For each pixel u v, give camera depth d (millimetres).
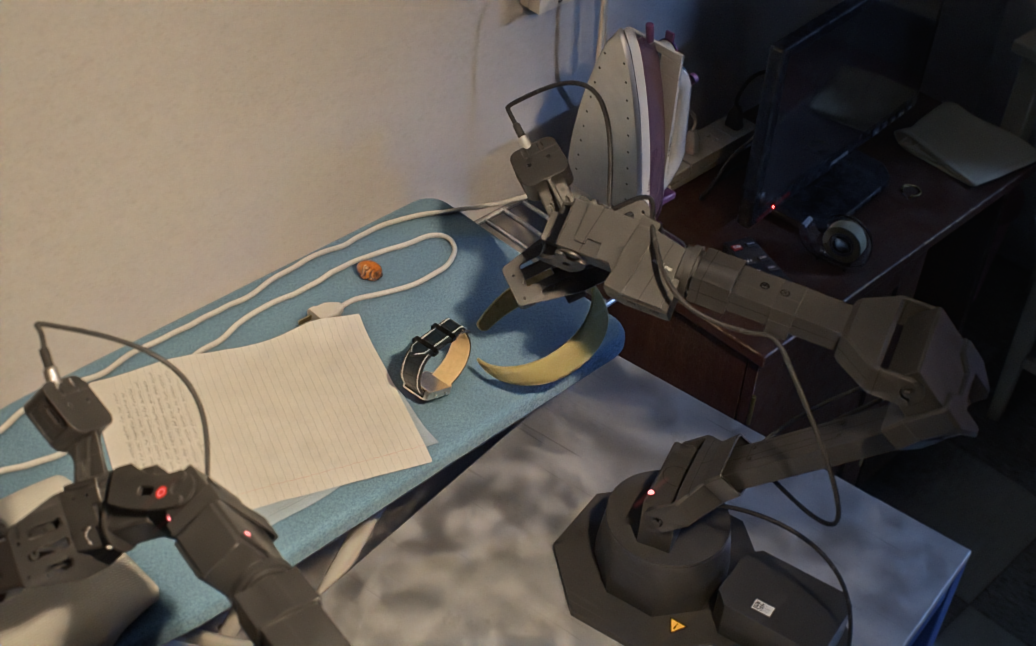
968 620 2285
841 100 1892
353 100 1576
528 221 1951
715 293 1161
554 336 1474
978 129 2169
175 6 1336
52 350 1446
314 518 1267
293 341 1437
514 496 1497
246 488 1287
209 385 1387
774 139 1786
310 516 1269
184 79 1388
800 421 2023
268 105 1487
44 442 1317
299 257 1646
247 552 905
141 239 1456
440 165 1747
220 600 1200
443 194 1782
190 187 1467
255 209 1553
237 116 1464
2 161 1286
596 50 1680
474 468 1524
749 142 1945
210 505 925
